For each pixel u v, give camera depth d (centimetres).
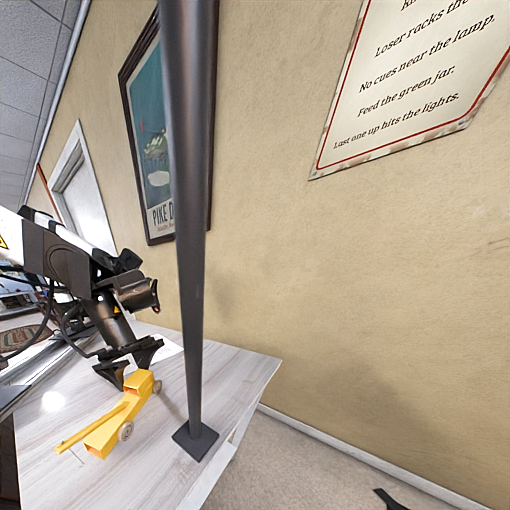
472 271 40.4
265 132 50.7
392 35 33.1
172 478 21.5
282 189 54.7
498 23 27.6
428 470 68.7
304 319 70.3
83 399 36.9
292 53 41.2
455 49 30.4
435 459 65.2
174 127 6.0
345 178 45.5
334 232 52.0
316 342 71.8
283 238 61.0
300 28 39.0
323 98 41.6
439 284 44.3
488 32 28.3
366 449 81.9
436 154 36.2
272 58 43.4
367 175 43.1
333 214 50.2
